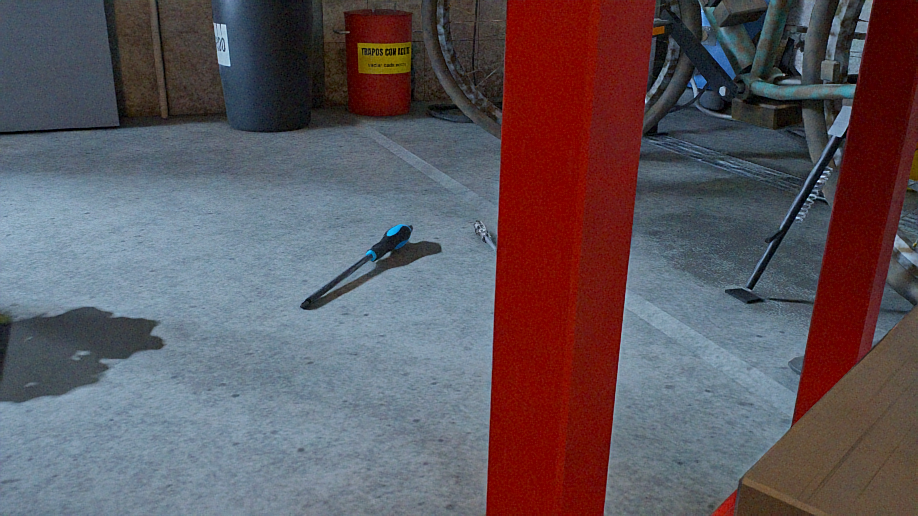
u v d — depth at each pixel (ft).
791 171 6.472
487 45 9.393
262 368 3.294
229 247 4.634
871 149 1.449
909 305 3.958
